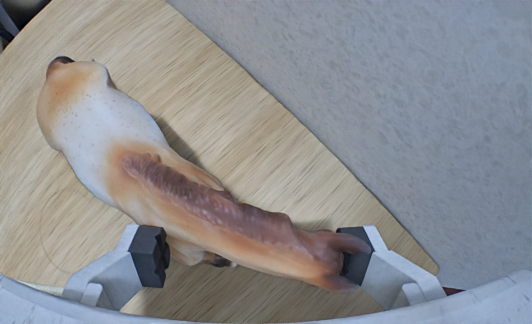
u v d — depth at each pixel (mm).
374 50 133
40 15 259
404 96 140
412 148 164
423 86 124
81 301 61
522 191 105
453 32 90
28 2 242
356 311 217
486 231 149
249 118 249
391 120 162
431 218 197
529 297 51
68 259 199
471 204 148
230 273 216
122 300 83
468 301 58
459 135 125
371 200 243
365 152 211
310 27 157
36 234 199
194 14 257
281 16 168
